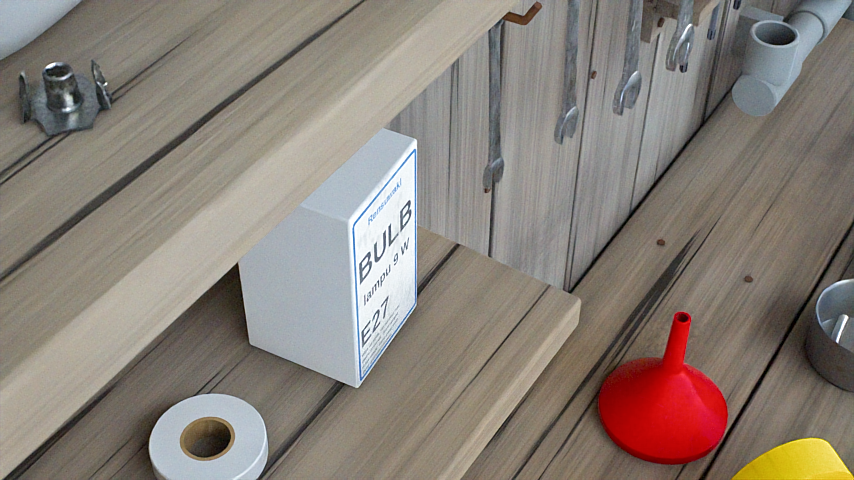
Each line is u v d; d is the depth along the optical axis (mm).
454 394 619
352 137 314
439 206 917
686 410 1117
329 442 598
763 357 1218
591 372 1203
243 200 282
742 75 1370
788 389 1188
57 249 264
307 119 297
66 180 280
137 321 264
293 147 292
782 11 1623
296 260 577
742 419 1162
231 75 309
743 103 1382
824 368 1189
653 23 1132
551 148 1075
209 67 311
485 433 612
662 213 1367
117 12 329
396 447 596
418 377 627
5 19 303
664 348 1226
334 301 583
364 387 622
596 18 1047
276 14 328
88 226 269
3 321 249
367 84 310
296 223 559
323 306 590
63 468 586
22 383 240
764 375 1229
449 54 343
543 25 952
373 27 324
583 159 1161
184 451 578
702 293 1280
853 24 1633
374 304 603
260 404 614
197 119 296
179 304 276
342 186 558
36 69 310
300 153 295
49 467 586
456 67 849
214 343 643
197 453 593
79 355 251
